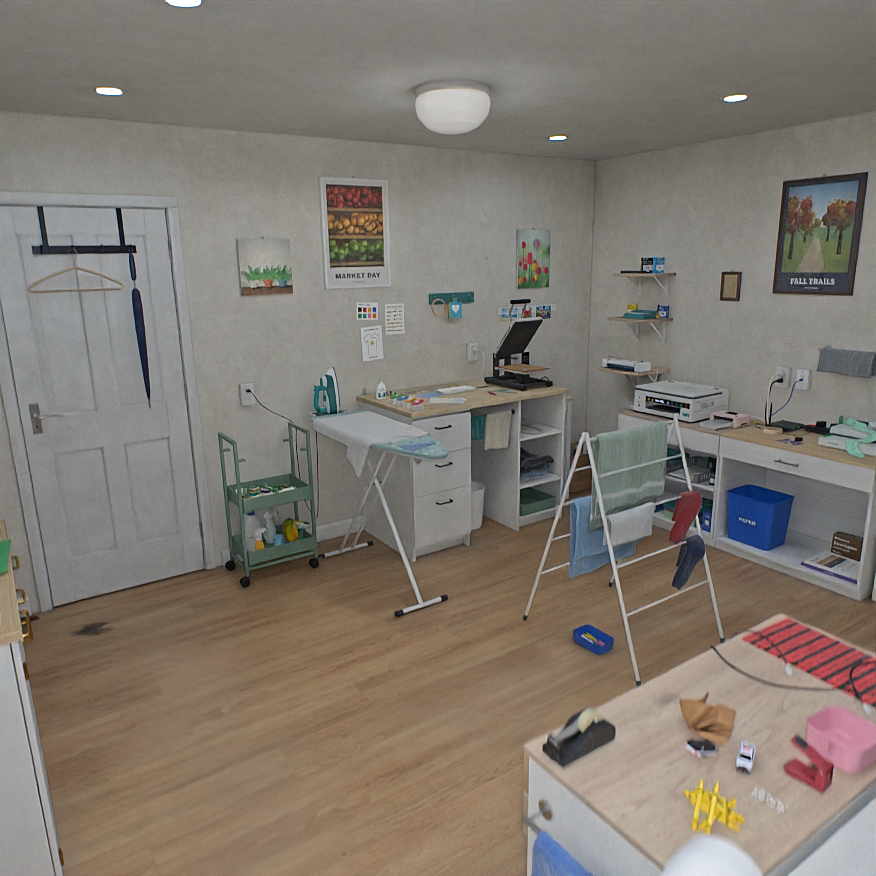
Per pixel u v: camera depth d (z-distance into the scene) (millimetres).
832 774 1253
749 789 1255
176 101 2939
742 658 1661
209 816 2193
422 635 3226
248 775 2366
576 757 1329
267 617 3422
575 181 4938
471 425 4094
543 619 3345
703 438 4015
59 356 3352
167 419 3691
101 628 3351
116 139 3298
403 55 2354
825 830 1195
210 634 3276
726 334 4344
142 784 2335
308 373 4088
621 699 1517
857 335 3698
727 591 3583
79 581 3607
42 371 3332
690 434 4086
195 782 2339
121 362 3514
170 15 1931
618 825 1182
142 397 3604
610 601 3506
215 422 3837
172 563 3863
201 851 2063
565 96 3003
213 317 3717
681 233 4502
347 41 2192
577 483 5116
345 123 3482
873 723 1423
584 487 5169
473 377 4779
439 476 3972
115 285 3426
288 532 3816
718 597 3523
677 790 1256
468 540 4218
